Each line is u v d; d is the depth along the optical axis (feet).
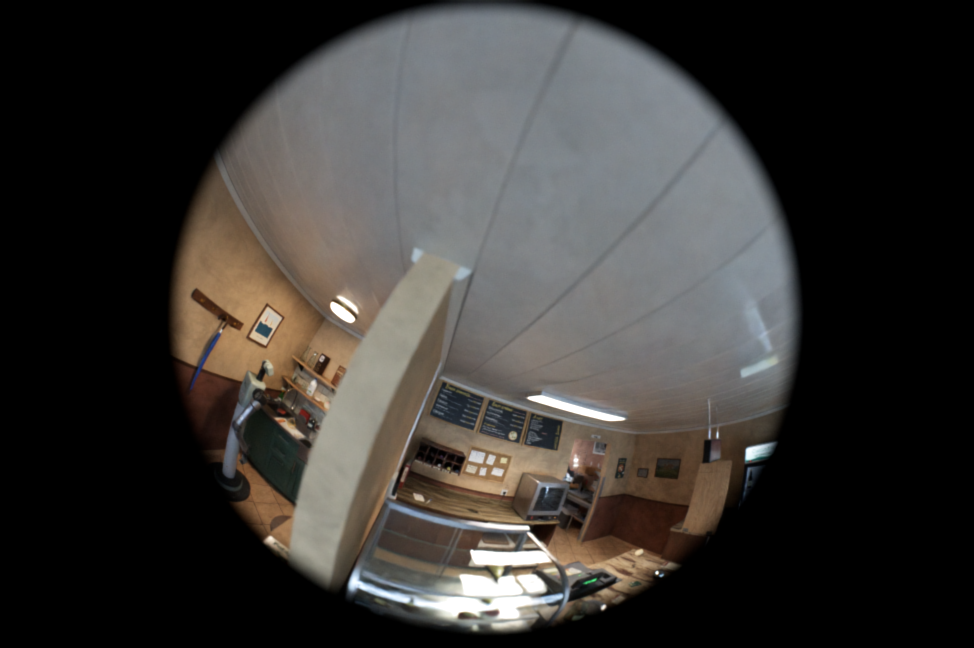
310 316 6.123
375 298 3.080
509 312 2.066
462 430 6.948
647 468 6.359
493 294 1.889
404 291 1.429
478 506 5.057
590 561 3.065
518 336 2.465
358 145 0.827
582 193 0.826
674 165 0.441
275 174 1.006
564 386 3.735
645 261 0.972
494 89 0.482
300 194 1.297
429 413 6.745
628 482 6.879
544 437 7.429
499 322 2.320
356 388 1.017
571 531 6.335
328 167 0.992
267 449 2.681
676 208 0.603
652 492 4.974
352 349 7.102
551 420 7.959
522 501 5.225
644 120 0.356
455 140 0.769
